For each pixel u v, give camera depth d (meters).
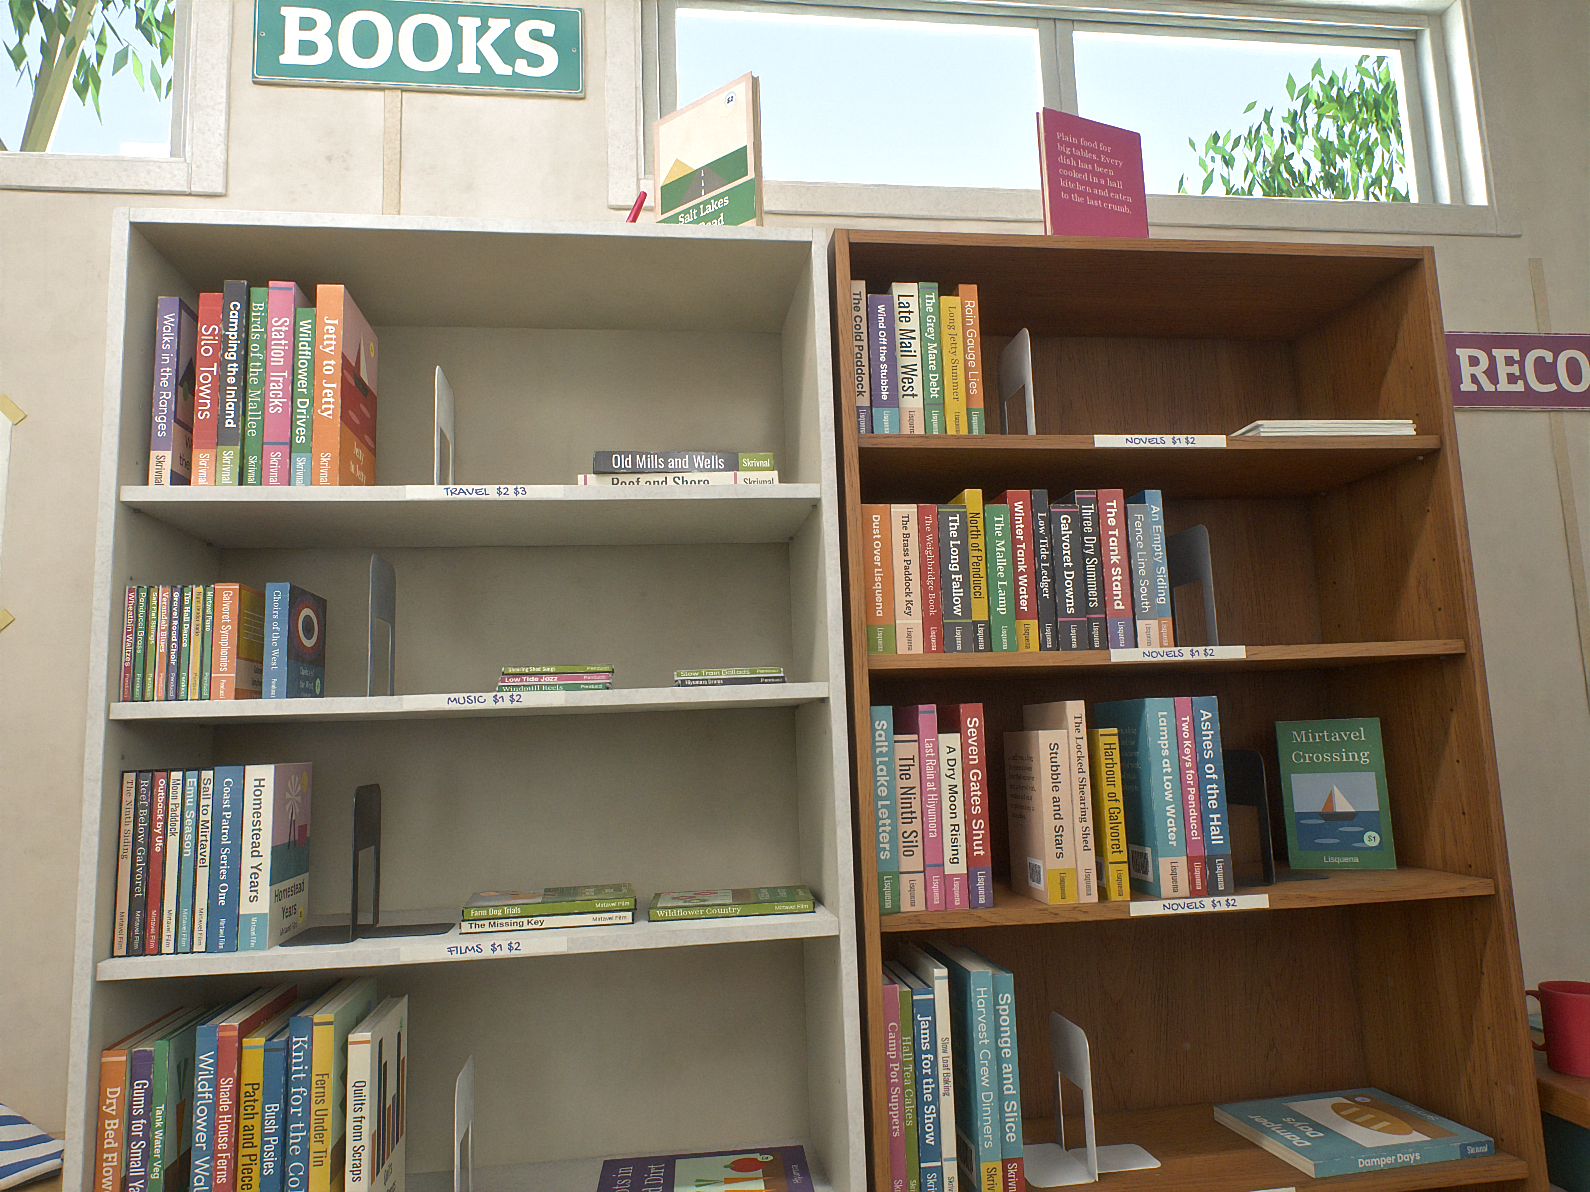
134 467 1.194
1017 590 1.304
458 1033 1.393
